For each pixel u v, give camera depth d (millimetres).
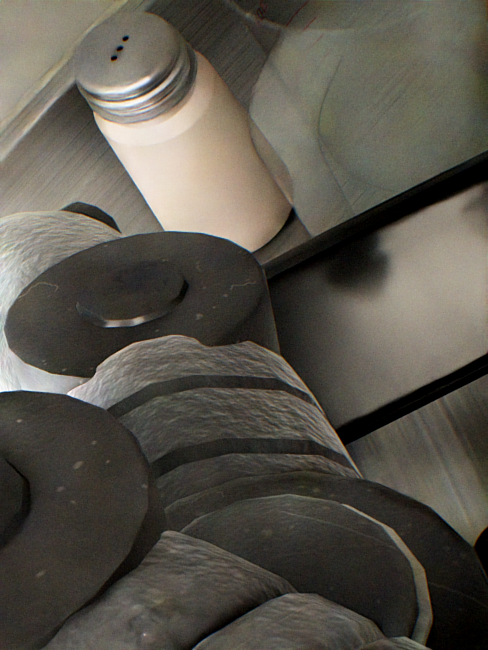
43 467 53
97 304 89
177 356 79
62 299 92
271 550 56
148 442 73
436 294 268
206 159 326
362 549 54
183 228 367
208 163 327
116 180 421
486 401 316
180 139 314
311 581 53
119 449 52
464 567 55
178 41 295
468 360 313
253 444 71
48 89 386
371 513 60
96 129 408
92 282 92
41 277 96
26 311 92
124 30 299
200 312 84
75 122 398
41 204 422
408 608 52
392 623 51
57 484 52
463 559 55
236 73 402
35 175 407
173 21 386
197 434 71
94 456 53
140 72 292
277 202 361
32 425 56
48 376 85
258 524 58
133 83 293
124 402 77
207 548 50
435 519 58
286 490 64
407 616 52
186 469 69
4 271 103
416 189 227
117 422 54
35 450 55
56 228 105
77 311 90
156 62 291
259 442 71
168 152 320
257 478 66
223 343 81
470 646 51
